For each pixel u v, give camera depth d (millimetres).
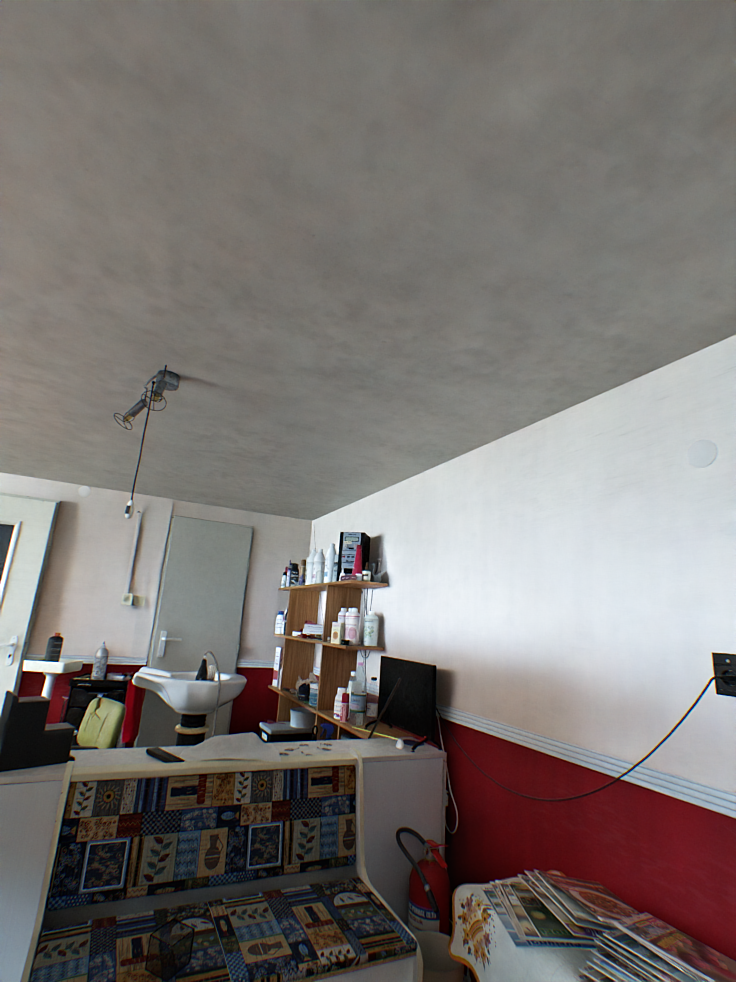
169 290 1414
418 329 1520
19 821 1545
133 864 1545
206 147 971
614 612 1643
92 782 1581
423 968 1580
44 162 1027
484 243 1165
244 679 3129
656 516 1567
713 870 1266
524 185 1007
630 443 1696
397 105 868
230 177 1034
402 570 2942
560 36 752
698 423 1497
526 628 1982
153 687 2986
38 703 1686
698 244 1126
